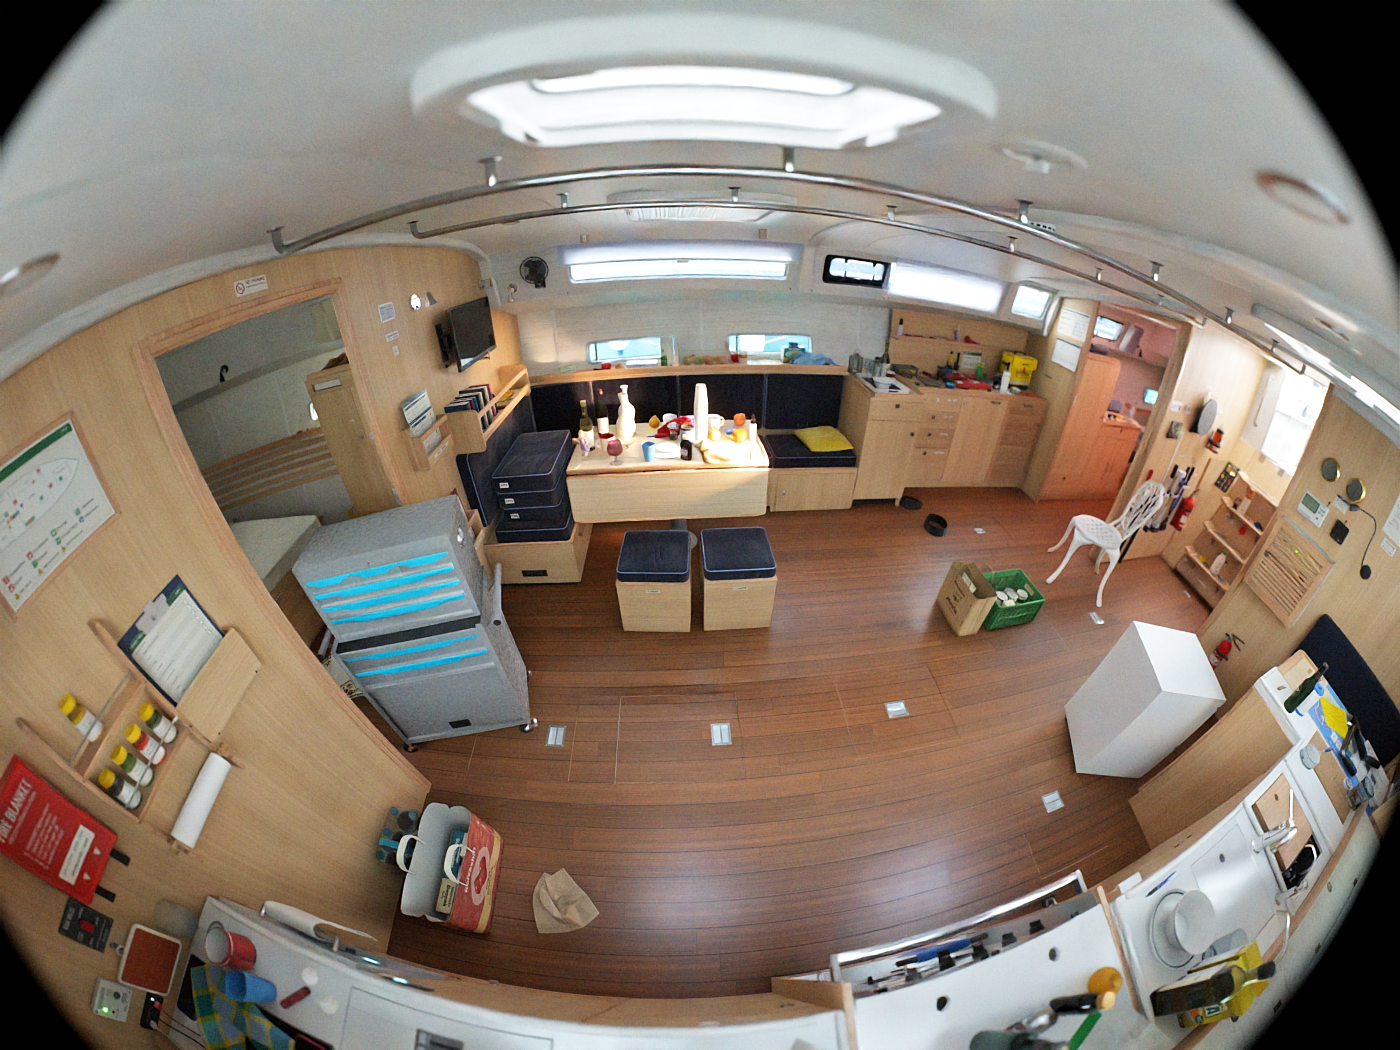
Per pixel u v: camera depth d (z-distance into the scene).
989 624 2.138
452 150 0.504
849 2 0.137
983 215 0.649
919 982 0.490
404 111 0.286
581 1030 0.424
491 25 0.163
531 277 2.279
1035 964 0.397
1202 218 0.217
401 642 1.374
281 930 0.483
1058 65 0.121
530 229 1.912
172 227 0.279
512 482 2.297
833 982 0.507
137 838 0.355
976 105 0.207
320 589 1.227
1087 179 0.329
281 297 0.885
